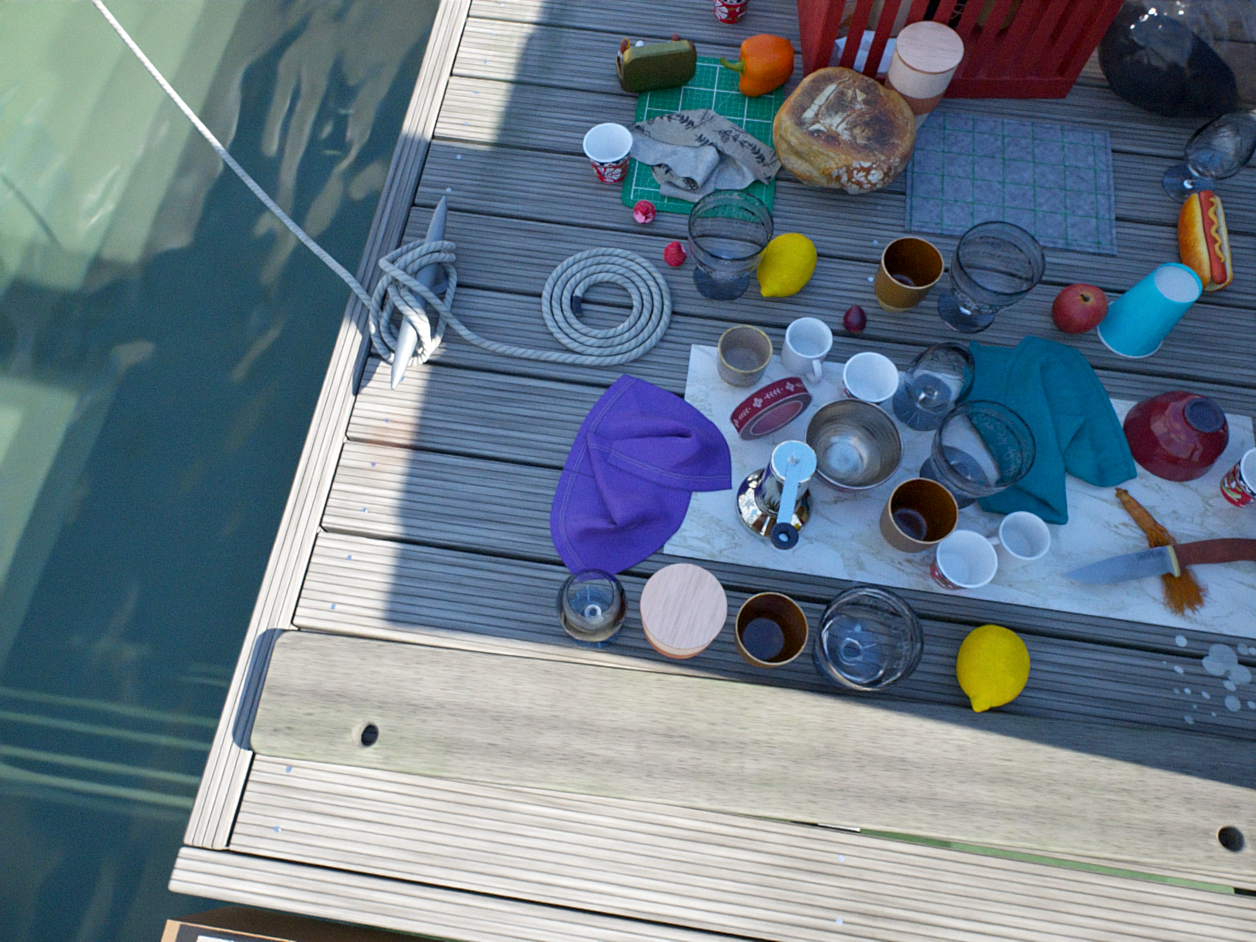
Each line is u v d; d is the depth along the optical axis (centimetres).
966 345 119.8
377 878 95.8
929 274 117.5
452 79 137.3
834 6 120.5
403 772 97.0
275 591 107.1
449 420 115.7
